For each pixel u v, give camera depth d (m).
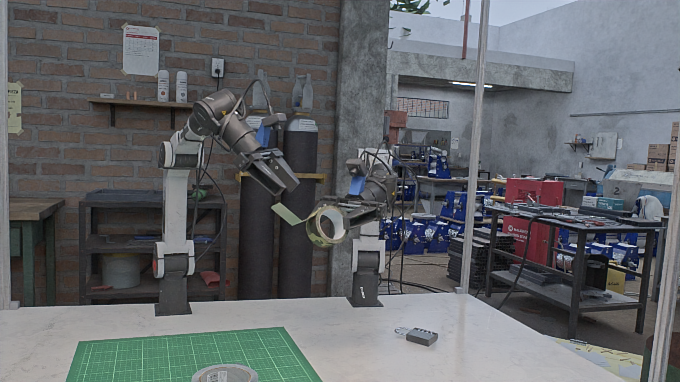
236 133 0.979
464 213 6.676
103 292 2.860
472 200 1.581
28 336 1.091
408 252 6.297
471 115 14.042
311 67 3.506
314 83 3.525
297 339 1.164
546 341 1.224
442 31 13.497
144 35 3.163
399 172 11.169
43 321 1.183
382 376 0.996
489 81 10.702
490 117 14.228
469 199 1.576
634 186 3.953
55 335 1.106
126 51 3.143
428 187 8.203
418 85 13.468
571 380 1.014
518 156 13.151
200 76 3.293
